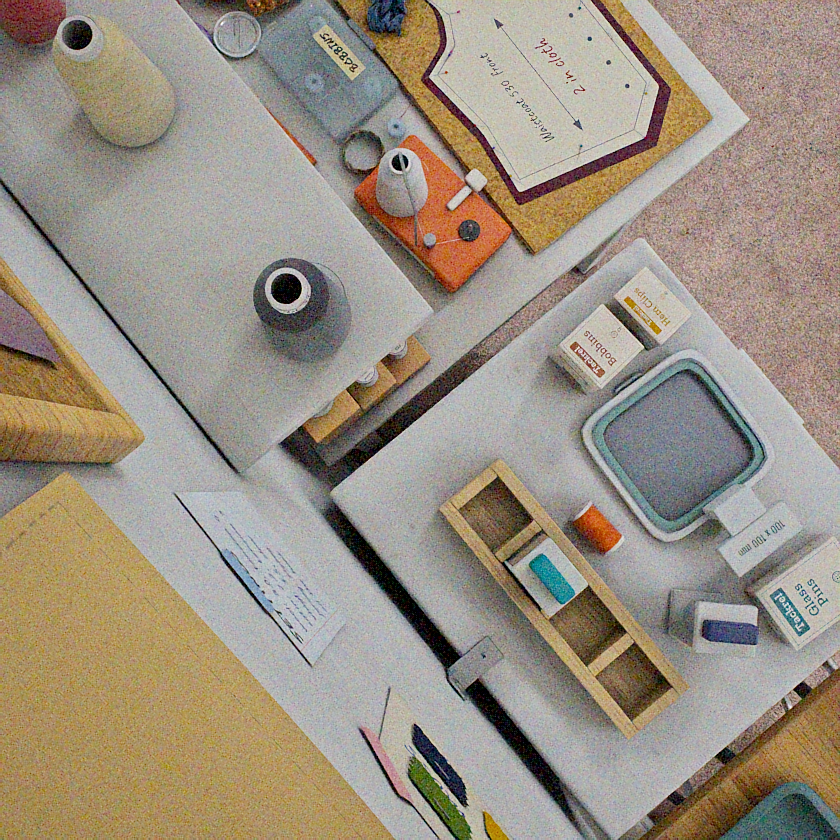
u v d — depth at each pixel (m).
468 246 1.047
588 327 0.779
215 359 0.623
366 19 1.086
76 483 0.306
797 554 0.830
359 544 0.960
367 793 0.365
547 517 0.807
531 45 1.082
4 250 0.495
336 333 0.583
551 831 0.703
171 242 0.627
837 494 0.842
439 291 1.080
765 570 0.838
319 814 0.287
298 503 0.783
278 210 0.629
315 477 1.057
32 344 0.337
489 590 0.837
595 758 0.829
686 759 0.829
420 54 1.084
